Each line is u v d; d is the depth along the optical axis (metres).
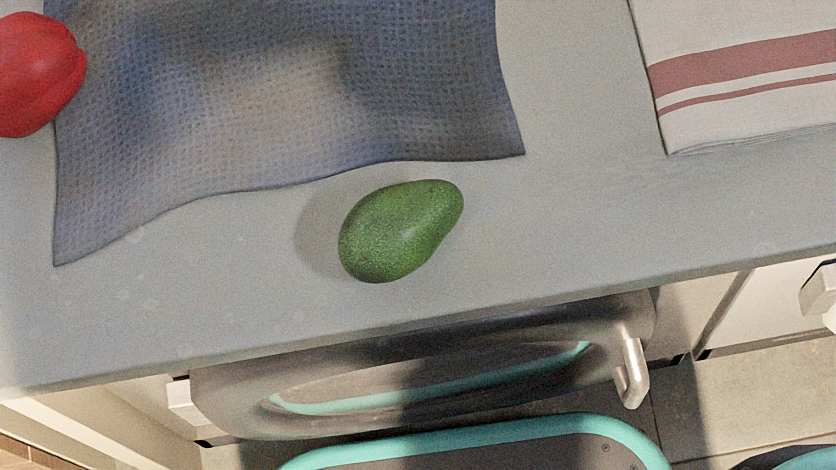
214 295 0.992
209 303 0.991
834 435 1.834
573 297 0.998
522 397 1.570
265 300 0.990
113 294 0.996
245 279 0.994
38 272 1.003
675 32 1.013
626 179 0.998
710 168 0.997
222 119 1.022
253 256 0.998
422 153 1.006
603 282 0.981
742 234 0.984
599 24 1.027
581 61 1.021
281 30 1.036
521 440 1.614
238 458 1.868
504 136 1.005
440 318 0.990
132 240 1.005
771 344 1.822
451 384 1.583
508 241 0.991
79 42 1.043
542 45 1.026
